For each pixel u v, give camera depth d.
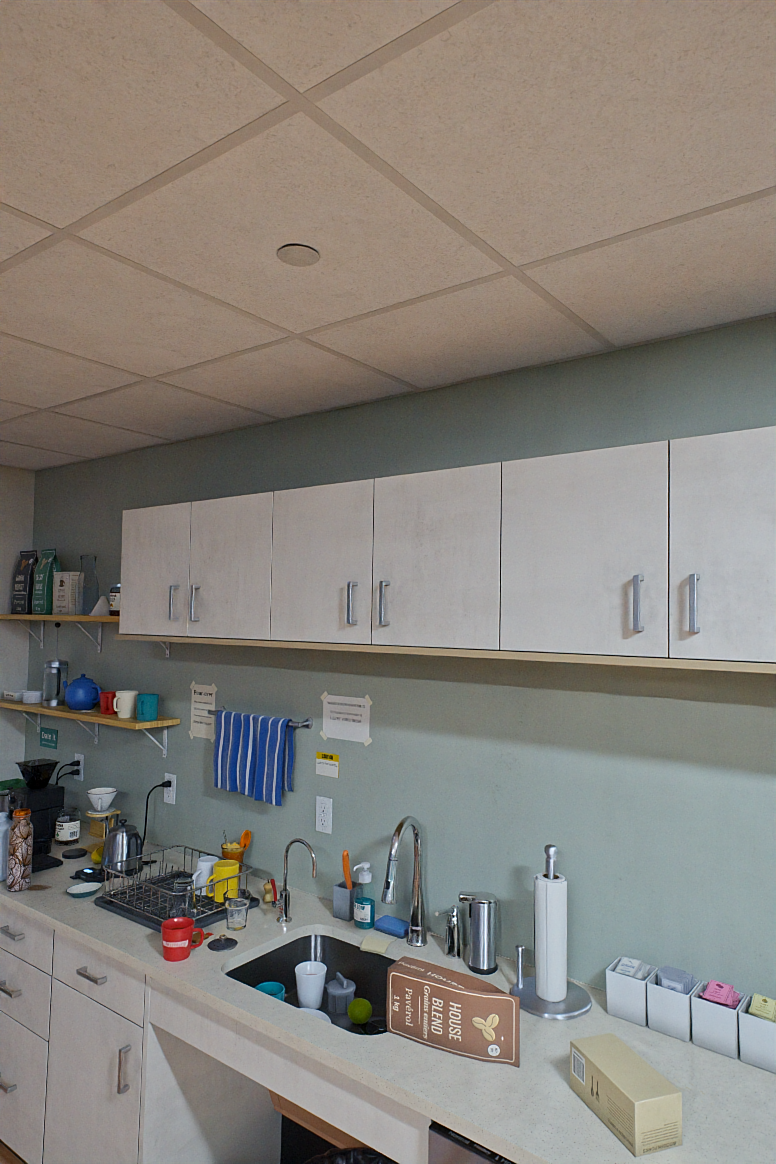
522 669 2.083
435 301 1.678
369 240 1.414
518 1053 1.576
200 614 2.392
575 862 1.967
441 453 2.278
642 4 0.877
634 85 1.005
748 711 1.732
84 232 1.409
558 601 1.649
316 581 2.092
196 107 1.060
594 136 1.108
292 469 2.664
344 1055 1.609
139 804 3.124
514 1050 1.581
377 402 2.439
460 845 2.180
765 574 1.402
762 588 1.404
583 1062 1.474
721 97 1.027
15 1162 2.516
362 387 2.307
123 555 2.663
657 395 1.888
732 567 1.437
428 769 2.259
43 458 3.462
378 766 2.374
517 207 1.296
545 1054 1.627
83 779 3.383
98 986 2.185
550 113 1.059
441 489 1.850
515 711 2.090
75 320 1.828
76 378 2.275
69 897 2.476
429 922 2.234
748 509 1.424
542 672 2.046
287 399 2.448
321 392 2.365
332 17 0.900
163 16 0.905
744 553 1.425
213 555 2.366
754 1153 1.349
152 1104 2.051
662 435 1.876
